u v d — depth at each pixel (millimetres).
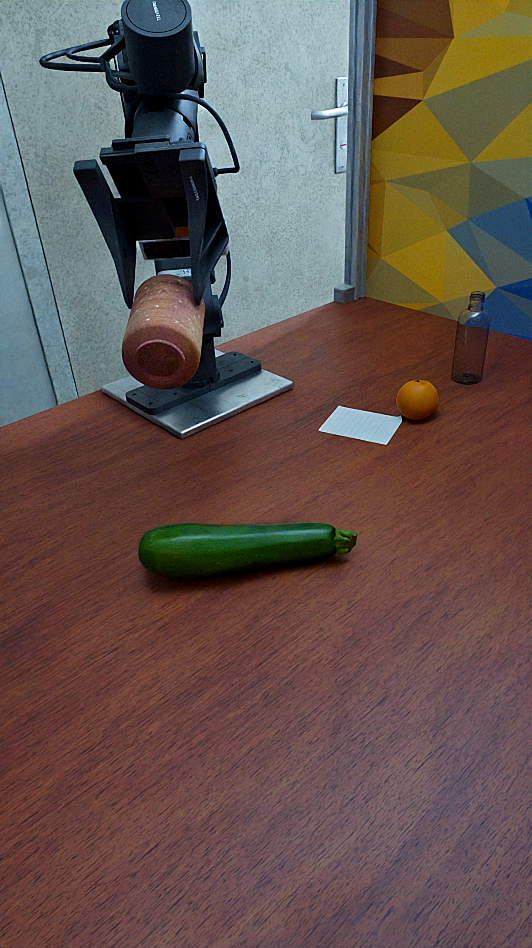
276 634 553
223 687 511
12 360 1233
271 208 1482
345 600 582
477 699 490
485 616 558
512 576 597
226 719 487
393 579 601
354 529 664
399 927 371
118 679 523
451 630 547
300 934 371
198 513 701
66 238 1206
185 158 536
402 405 824
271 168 1440
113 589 610
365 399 899
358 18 1009
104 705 503
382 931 370
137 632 564
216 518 692
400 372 963
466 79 947
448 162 1016
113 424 877
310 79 1416
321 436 822
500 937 365
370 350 1036
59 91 1104
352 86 1056
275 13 1304
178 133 589
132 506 718
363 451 787
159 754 466
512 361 973
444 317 1134
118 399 927
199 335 583
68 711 501
